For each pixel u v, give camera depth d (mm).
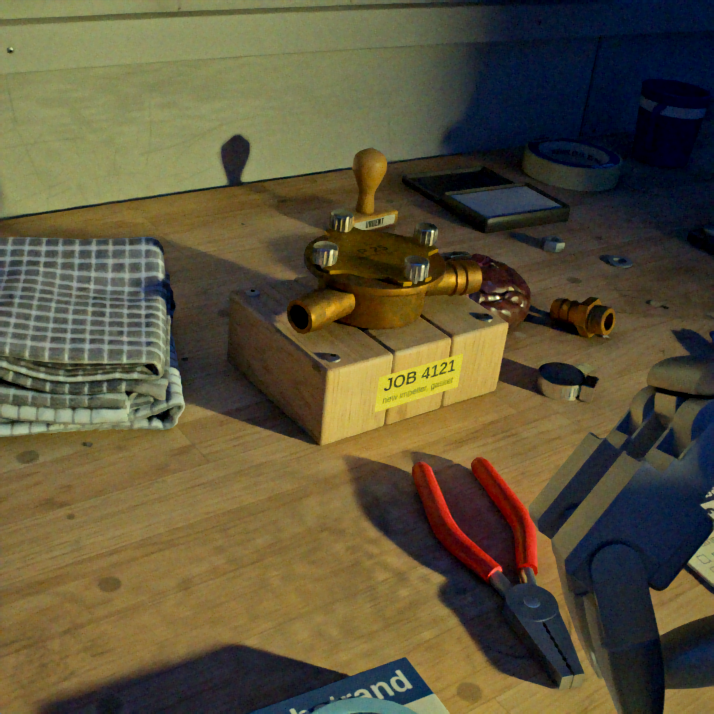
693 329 838
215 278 828
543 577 551
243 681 466
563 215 1016
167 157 970
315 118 1051
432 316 687
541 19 1143
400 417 668
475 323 684
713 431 263
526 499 611
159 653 475
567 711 470
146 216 924
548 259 934
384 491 603
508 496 590
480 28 1096
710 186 1174
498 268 807
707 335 831
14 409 594
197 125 973
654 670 268
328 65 1030
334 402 624
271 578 528
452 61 1125
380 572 541
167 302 674
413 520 582
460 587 537
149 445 619
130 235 884
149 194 977
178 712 446
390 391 649
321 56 1020
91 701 446
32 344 582
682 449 275
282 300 684
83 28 840
